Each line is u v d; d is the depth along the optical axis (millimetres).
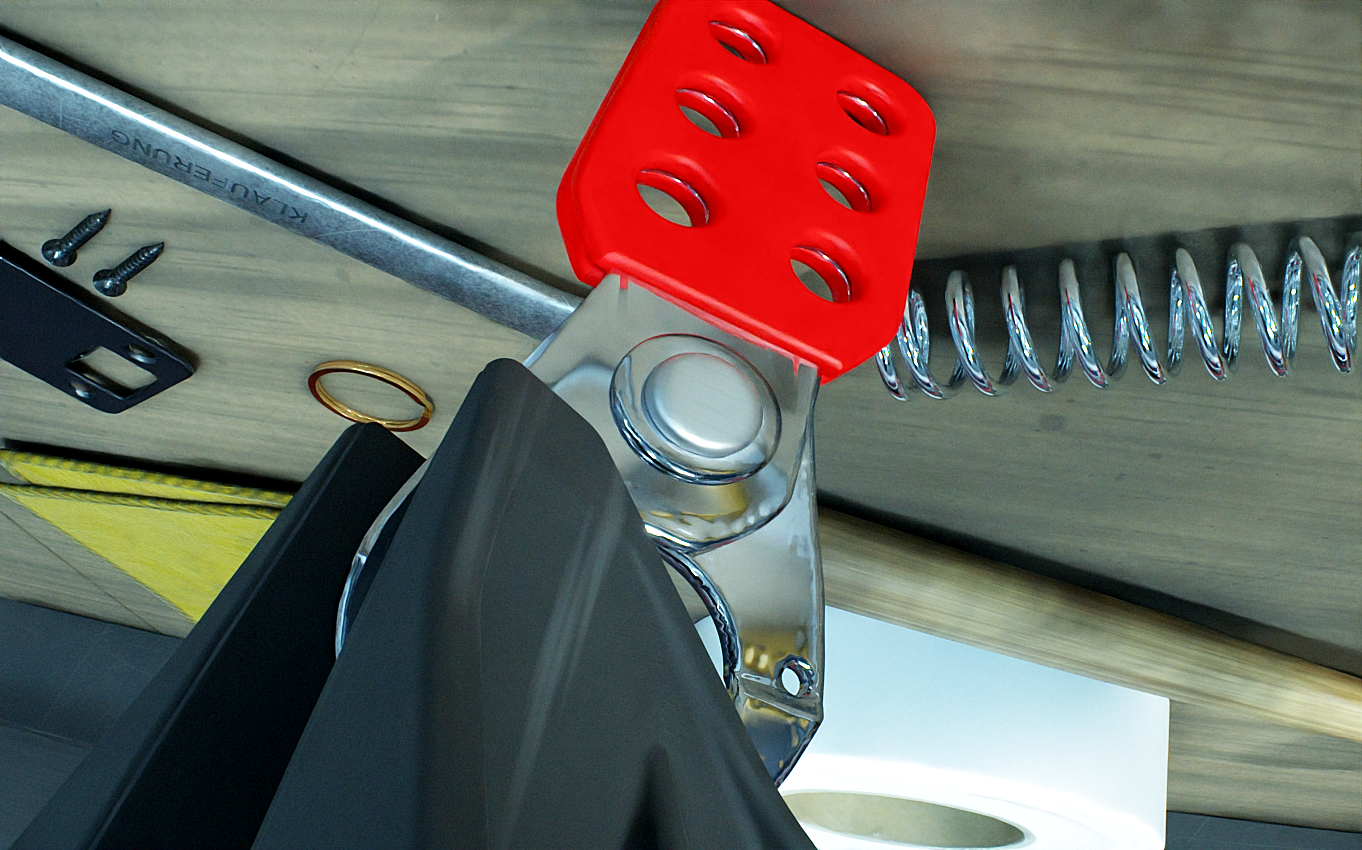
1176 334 174
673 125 122
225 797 71
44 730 499
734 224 120
